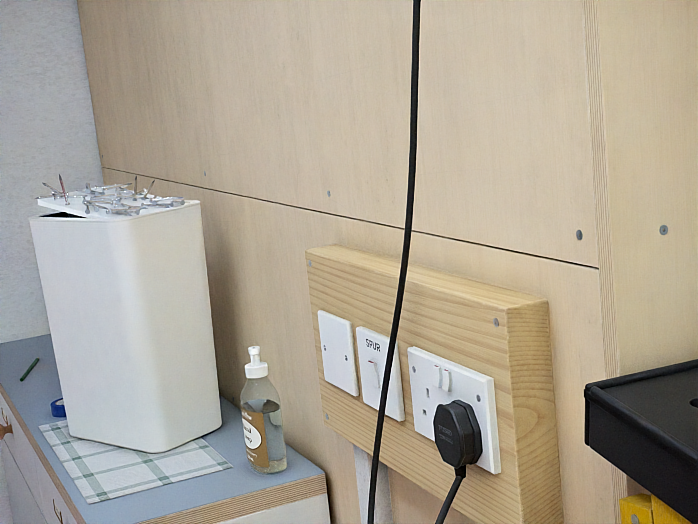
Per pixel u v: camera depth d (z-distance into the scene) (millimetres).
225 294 1793
